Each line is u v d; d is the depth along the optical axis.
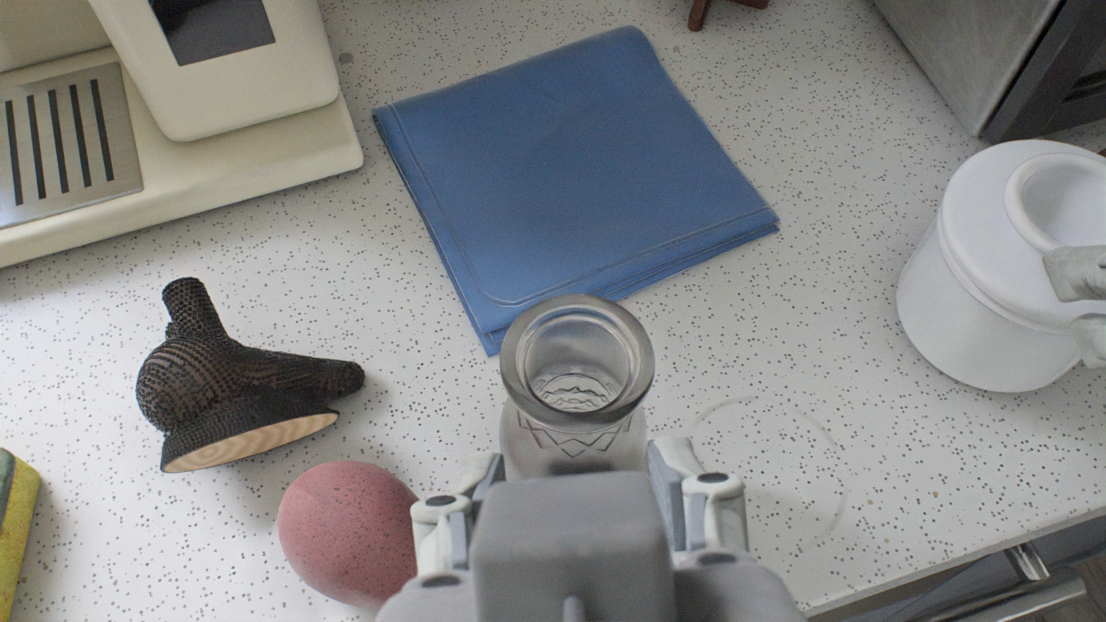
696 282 0.513
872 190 0.543
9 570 0.426
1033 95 0.491
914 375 0.483
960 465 0.459
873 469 0.458
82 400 0.480
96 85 0.549
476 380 0.484
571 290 0.501
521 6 0.622
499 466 0.285
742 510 0.239
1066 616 1.294
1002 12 0.487
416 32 0.611
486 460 0.283
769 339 0.495
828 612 0.758
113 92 0.547
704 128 0.562
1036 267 0.408
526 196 0.536
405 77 0.591
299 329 0.500
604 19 0.616
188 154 0.525
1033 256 0.410
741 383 0.482
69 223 0.503
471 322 0.499
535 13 0.619
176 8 0.445
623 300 0.507
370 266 0.520
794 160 0.555
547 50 0.602
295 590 0.431
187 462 0.434
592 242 0.517
